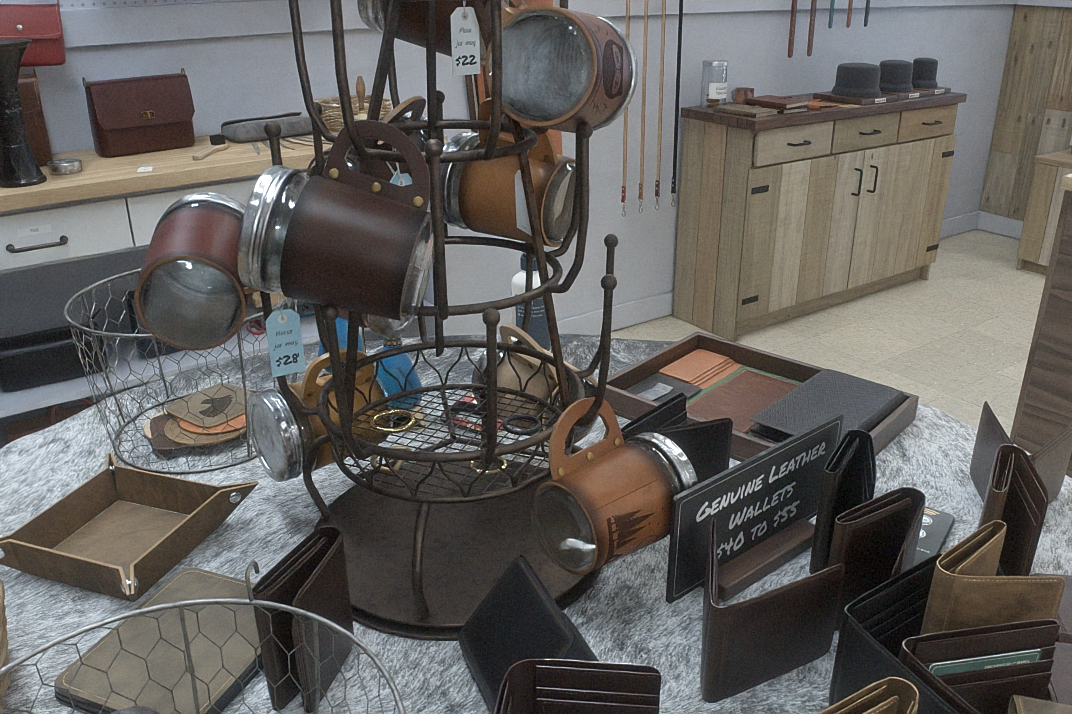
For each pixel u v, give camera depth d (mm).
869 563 720
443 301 631
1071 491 918
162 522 878
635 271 3598
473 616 702
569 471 723
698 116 3356
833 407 1006
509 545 822
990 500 733
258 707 661
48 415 2304
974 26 4377
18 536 800
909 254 3985
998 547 676
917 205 3898
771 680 684
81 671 673
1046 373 2266
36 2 2150
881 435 987
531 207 697
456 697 671
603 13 3086
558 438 719
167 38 2332
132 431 1057
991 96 4662
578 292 3463
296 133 2429
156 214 2086
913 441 1023
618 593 782
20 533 802
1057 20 4365
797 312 3747
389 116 753
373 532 842
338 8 579
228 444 1027
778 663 678
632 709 557
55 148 2282
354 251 593
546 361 856
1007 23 4534
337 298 613
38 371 2150
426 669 698
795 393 1040
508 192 770
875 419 991
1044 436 2309
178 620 728
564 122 616
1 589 672
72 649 716
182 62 2390
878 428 986
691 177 3484
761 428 993
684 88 3431
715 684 655
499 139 779
